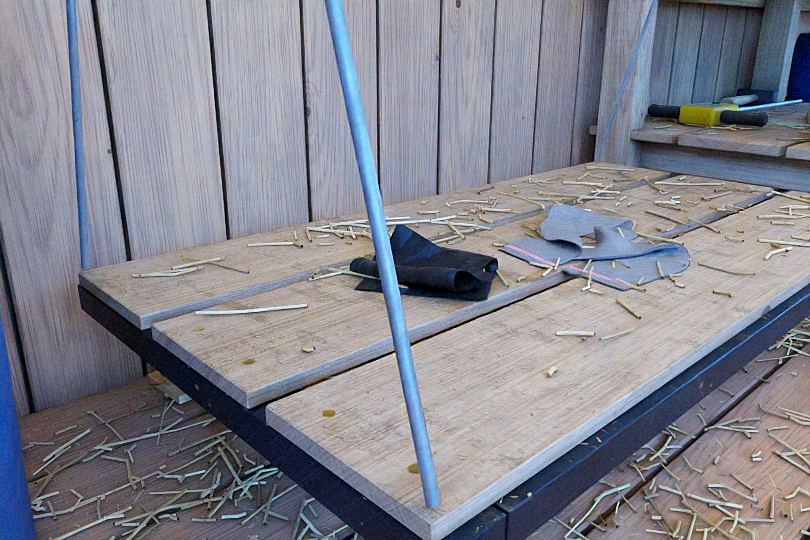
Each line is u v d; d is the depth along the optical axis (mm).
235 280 660
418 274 618
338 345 522
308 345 522
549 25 1324
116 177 835
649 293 631
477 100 1232
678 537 611
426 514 338
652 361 498
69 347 830
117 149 814
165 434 773
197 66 855
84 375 852
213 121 888
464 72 1191
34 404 820
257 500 660
